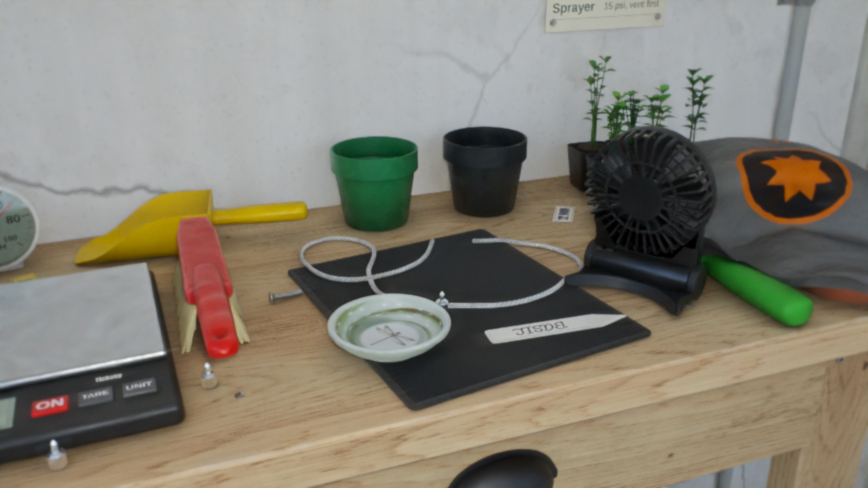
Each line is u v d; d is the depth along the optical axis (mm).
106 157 845
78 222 859
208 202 823
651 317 686
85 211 857
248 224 896
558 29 973
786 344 658
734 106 1116
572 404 597
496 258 795
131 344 589
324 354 633
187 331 628
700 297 721
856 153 1213
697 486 1384
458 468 633
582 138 1046
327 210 936
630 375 608
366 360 620
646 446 701
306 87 894
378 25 897
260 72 870
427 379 592
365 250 825
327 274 753
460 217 912
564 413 598
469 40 942
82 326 616
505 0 940
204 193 858
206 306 551
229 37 845
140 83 831
